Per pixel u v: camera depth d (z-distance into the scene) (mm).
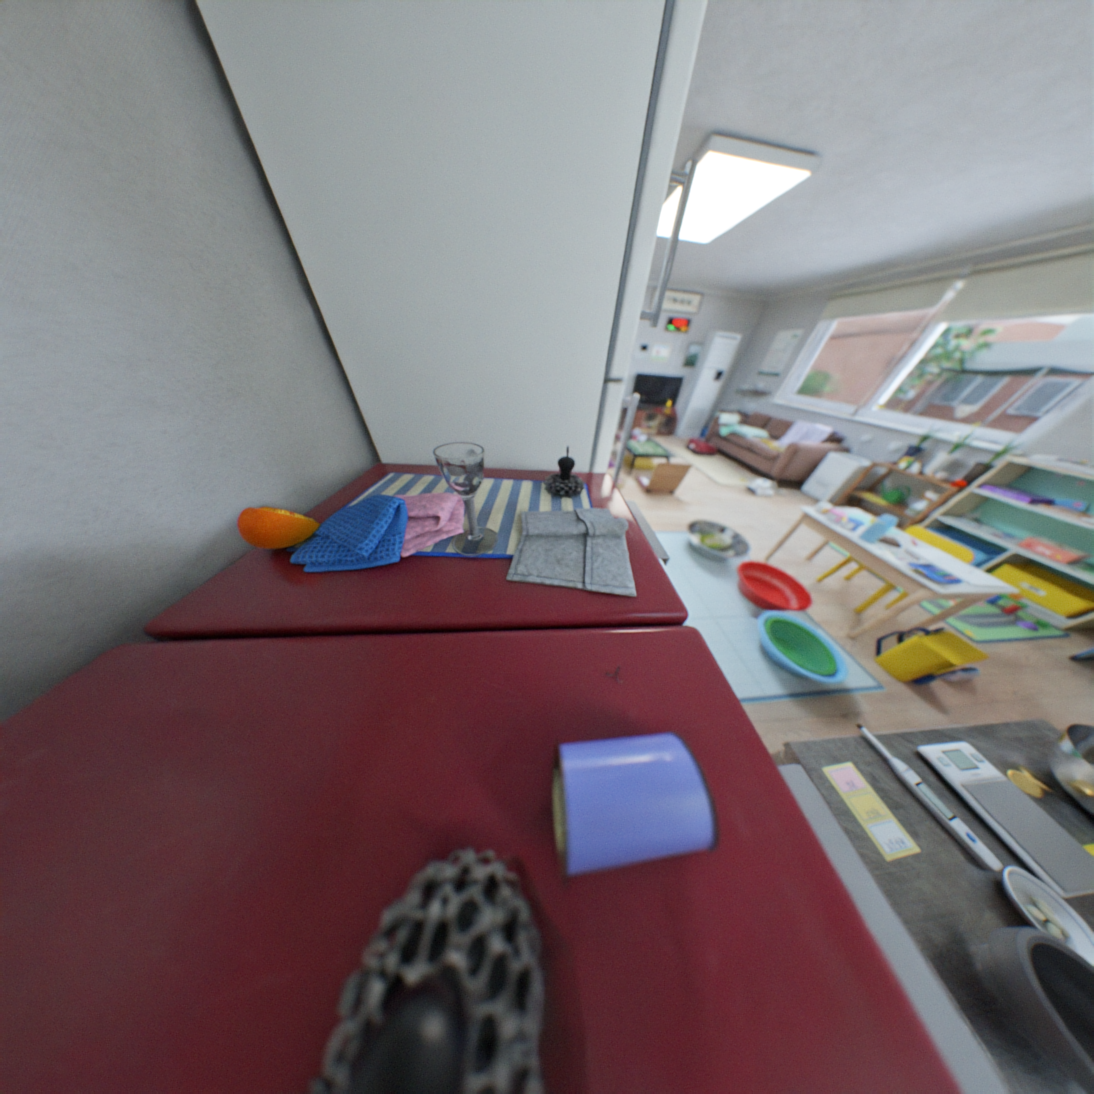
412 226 433
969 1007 361
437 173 401
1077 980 357
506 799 167
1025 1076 327
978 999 367
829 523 1466
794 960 129
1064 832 496
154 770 165
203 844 143
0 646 225
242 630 252
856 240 2084
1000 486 1842
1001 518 1905
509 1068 91
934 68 920
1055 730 675
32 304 236
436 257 458
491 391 604
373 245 443
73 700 191
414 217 427
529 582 325
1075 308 1659
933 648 1080
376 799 163
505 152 393
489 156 394
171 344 325
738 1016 117
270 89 346
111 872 134
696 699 227
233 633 252
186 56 333
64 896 127
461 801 165
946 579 1115
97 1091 96
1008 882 439
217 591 278
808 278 2981
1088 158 1199
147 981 113
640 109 378
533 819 161
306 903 131
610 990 119
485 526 412
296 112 359
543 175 410
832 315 3040
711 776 185
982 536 1834
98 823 146
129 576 296
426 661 235
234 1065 101
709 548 1707
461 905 121
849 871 166
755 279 3181
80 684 199
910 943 146
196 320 349
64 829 144
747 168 1370
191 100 339
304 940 123
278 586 289
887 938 147
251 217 412
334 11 318
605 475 641
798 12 813
